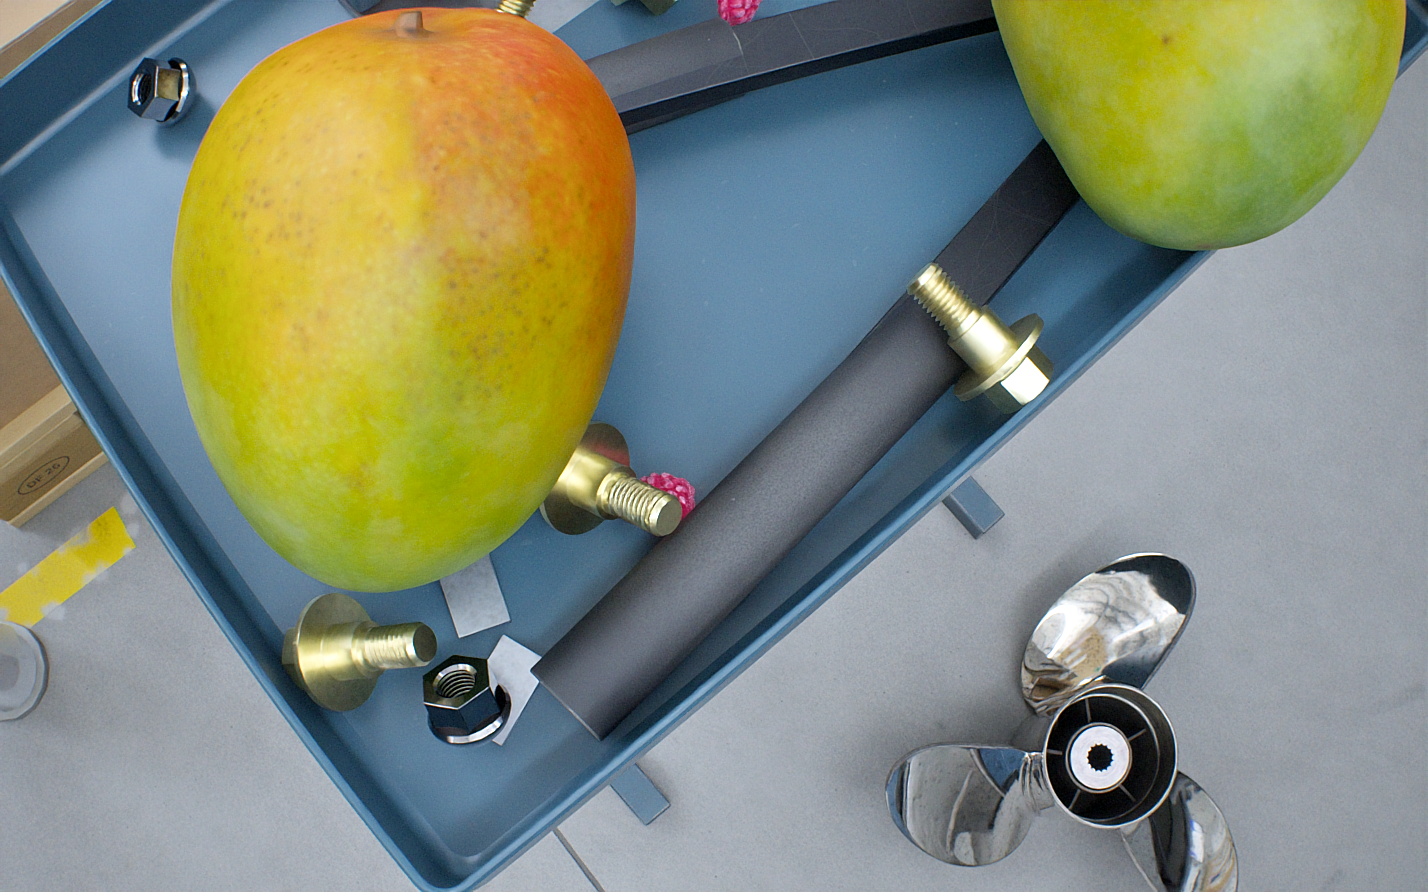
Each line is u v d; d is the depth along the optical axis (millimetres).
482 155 258
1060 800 1042
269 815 1060
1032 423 1194
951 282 351
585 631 336
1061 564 1160
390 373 256
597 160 282
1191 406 1209
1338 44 288
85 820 1045
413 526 284
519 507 306
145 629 1097
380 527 280
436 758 349
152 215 388
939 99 413
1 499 1047
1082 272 399
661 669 338
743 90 390
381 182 248
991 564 1156
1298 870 1091
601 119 289
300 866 1050
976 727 1116
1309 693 1138
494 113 262
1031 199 391
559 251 273
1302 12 285
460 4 409
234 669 1093
